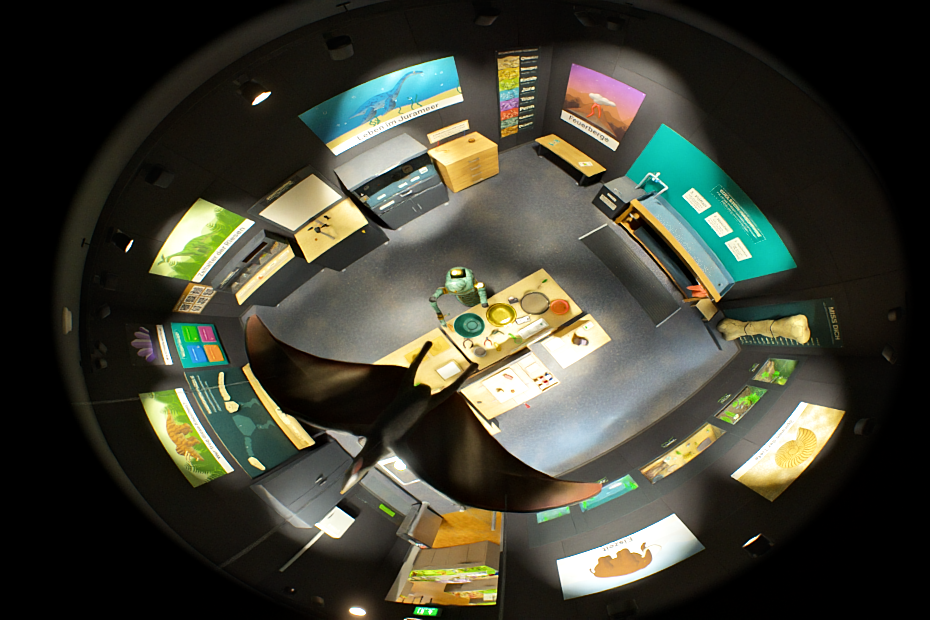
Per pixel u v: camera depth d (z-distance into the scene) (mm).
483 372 2574
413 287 3593
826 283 1030
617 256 3433
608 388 3224
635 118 1905
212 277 2474
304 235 3005
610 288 3393
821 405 808
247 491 1413
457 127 2675
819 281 1126
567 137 3195
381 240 3585
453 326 2514
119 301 1053
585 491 798
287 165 1894
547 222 3572
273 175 1891
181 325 2270
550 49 1450
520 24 913
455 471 842
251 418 2553
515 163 3743
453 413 986
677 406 3044
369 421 935
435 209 3724
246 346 947
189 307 2460
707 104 989
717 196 1905
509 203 3650
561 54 1487
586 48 1176
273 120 1222
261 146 1428
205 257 2097
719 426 1991
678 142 1751
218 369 2593
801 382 1346
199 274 2212
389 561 1610
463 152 2893
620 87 1563
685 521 941
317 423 860
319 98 1280
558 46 1346
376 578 1084
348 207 2997
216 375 2483
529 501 773
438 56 1297
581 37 1003
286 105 1140
